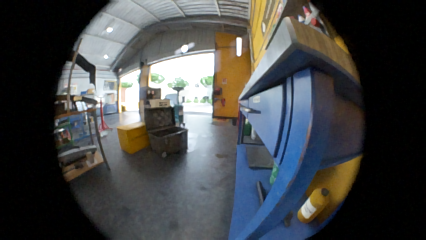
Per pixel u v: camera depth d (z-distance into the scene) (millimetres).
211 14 2889
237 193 606
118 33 2830
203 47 4318
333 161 81
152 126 1574
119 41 3549
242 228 321
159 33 4982
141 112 1882
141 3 1564
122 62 5960
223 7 2270
